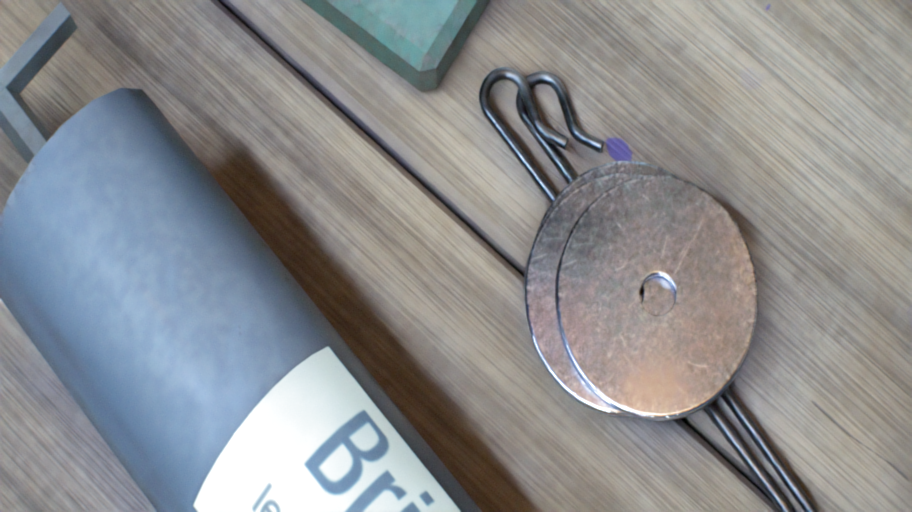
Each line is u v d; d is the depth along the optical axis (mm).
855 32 577
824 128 568
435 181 566
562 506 536
